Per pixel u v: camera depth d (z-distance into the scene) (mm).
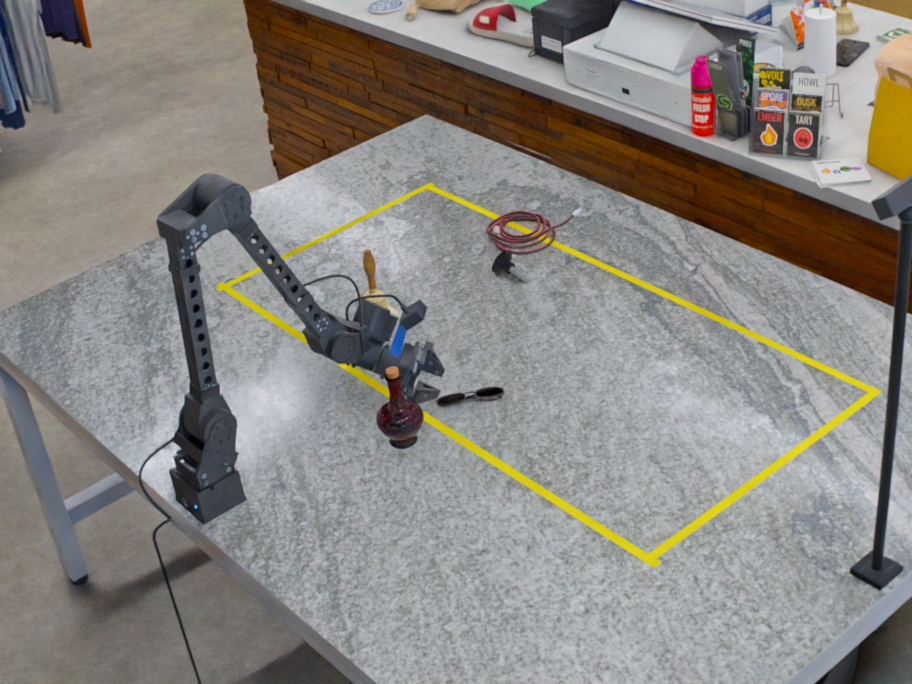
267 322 2890
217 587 3359
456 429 2521
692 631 2048
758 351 2618
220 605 3305
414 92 3884
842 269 2918
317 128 4405
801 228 2970
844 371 2536
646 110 3205
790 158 2951
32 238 4991
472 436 2499
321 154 4465
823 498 2257
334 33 4084
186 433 2375
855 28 3488
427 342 2607
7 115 5452
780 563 2144
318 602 2187
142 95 5992
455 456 2457
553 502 2326
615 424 2482
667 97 3131
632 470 2372
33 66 5349
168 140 5561
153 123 5722
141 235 4910
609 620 2087
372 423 2563
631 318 2757
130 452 2567
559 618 2102
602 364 2639
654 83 3144
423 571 2221
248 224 2241
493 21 3650
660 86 3133
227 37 6461
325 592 2204
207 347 2276
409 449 2487
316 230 3196
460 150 3457
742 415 2463
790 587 2098
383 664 2062
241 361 2780
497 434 2496
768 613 2059
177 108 5823
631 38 3231
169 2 6991
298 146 4561
